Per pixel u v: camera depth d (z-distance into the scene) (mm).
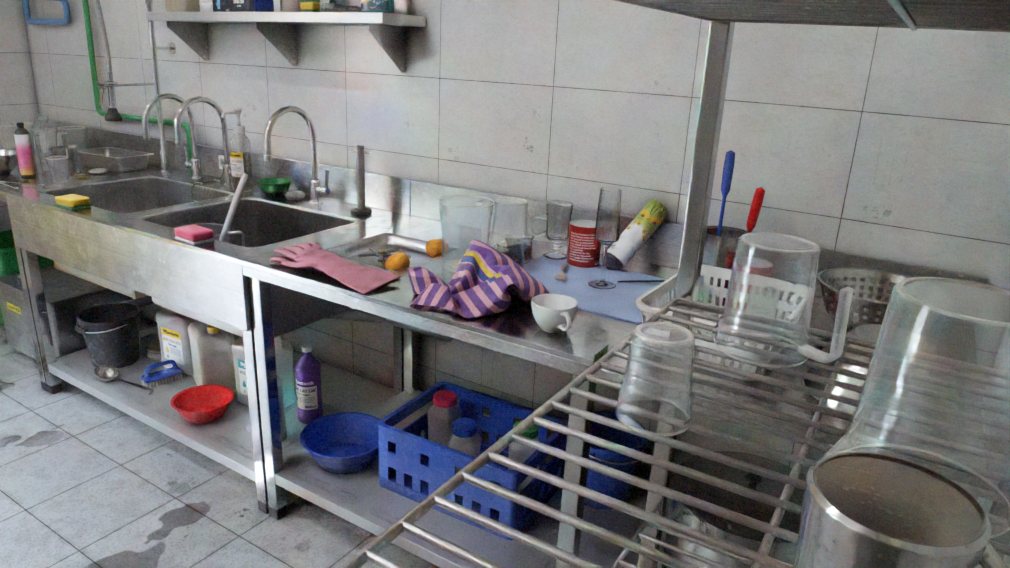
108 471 2224
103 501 2079
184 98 2849
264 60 2543
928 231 1554
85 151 2985
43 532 1932
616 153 1908
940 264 1557
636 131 1861
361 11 2093
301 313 2097
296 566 1863
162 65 2873
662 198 1871
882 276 1558
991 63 1412
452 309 1458
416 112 2233
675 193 1848
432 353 2467
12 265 3106
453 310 1457
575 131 1956
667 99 1794
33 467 2221
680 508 1536
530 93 2000
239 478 2228
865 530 364
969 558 354
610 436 2028
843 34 1544
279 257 1761
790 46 1608
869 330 1204
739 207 1768
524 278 1506
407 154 2298
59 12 3192
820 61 1583
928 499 394
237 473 2253
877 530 366
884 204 1588
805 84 1612
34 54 3405
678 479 1597
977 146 1462
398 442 1873
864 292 1569
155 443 2394
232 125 2730
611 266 1817
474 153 2156
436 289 1495
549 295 1458
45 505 2044
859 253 1643
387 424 1939
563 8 1881
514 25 1972
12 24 3330
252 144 2695
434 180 2266
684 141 1799
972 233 1508
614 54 1839
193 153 2755
